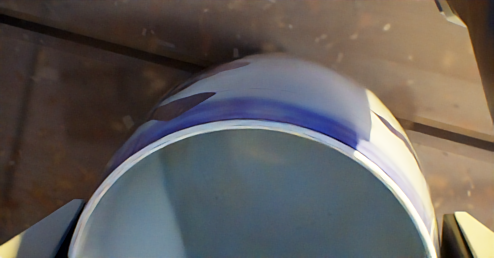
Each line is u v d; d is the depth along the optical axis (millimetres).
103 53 262
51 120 268
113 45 261
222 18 258
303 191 261
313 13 256
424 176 203
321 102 191
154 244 237
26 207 274
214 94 192
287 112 183
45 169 271
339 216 257
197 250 249
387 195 244
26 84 266
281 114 182
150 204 240
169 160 248
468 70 257
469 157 262
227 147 260
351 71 259
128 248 226
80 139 268
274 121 179
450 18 175
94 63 263
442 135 266
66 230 196
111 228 218
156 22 259
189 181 256
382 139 191
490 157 262
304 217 261
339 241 253
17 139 270
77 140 268
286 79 199
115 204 220
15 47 264
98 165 270
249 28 258
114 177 182
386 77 258
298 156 259
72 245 186
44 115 267
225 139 259
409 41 256
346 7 255
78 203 212
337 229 256
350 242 250
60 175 271
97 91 265
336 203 259
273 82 196
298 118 181
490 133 260
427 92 259
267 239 259
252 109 183
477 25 124
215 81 200
